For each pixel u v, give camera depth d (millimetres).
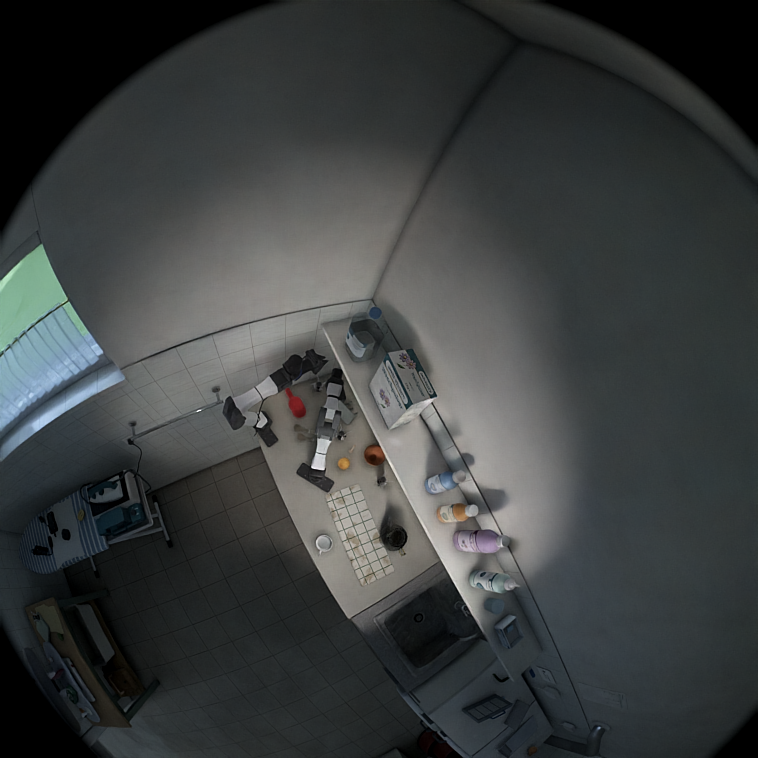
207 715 965
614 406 493
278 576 1795
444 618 1476
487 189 504
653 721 345
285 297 859
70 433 554
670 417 385
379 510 1422
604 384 497
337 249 772
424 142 476
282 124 289
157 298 515
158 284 481
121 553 1249
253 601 1637
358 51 149
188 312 644
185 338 726
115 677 557
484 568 996
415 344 1007
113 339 491
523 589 952
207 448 1564
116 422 762
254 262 643
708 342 271
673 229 235
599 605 643
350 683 1625
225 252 548
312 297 937
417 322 949
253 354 1040
